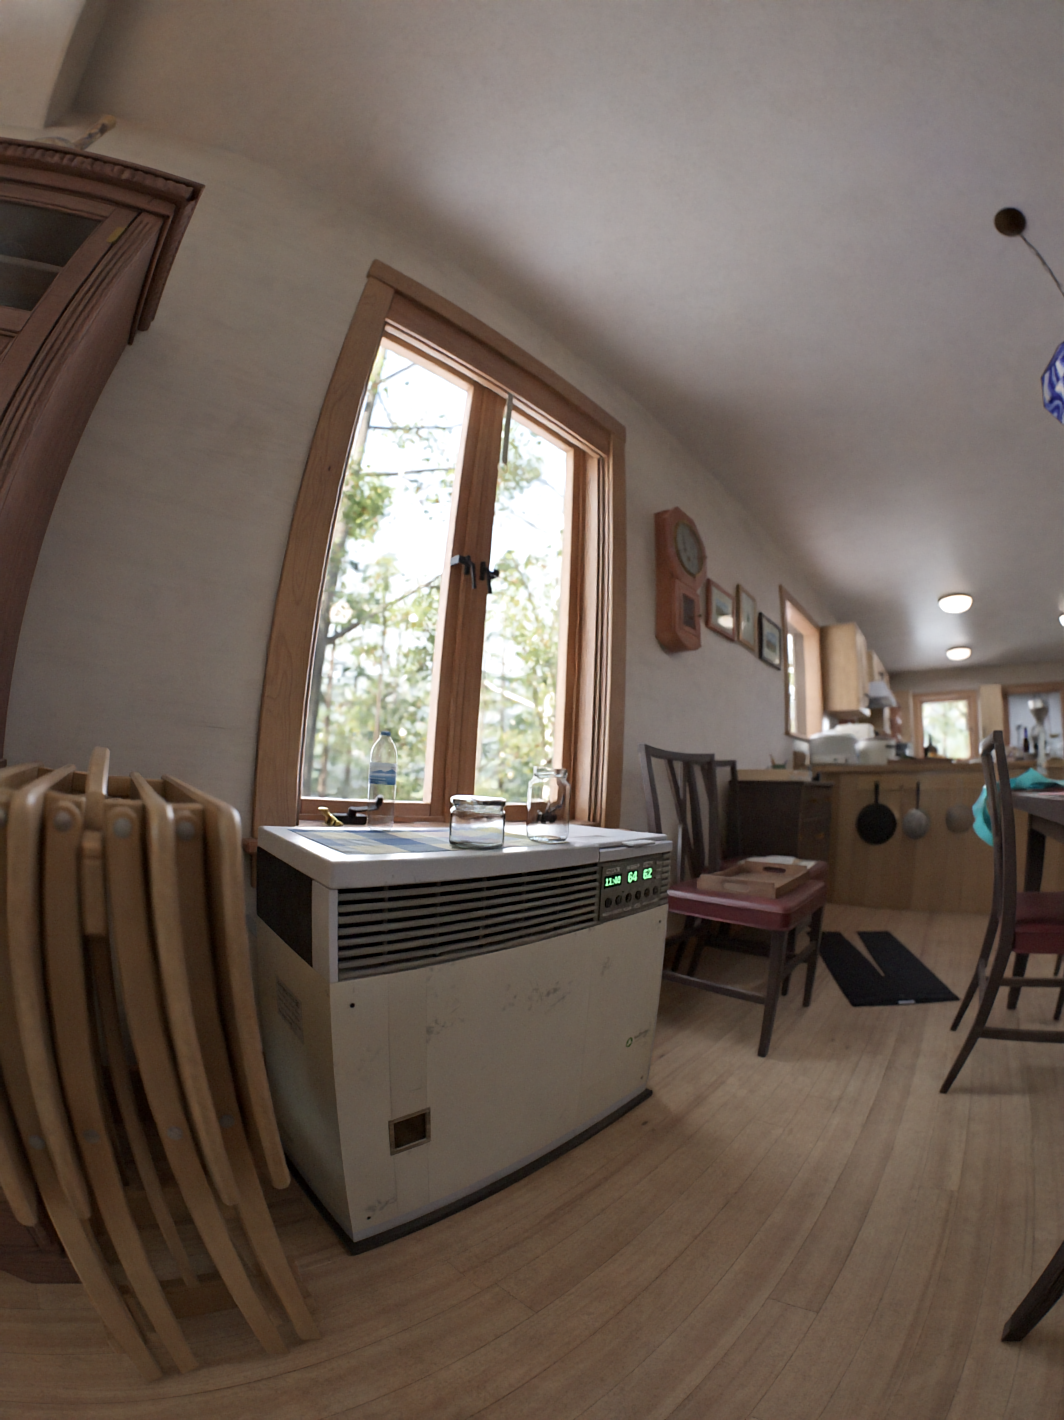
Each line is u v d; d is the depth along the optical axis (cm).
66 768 45.5
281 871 67.6
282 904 66.6
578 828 119.1
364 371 109.2
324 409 102.1
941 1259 30.5
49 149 21.0
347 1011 55.0
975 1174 46.1
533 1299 41.0
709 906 135.2
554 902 81.8
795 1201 56.6
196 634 85.2
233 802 88.9
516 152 87.9
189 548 83.8
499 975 72.6
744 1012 145.3
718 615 237.5
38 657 63.2
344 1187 49.8
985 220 65.9
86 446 66.7
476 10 40.2
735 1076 105.9
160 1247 34.5
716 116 67.6
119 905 28.4
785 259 113.6
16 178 20.2
